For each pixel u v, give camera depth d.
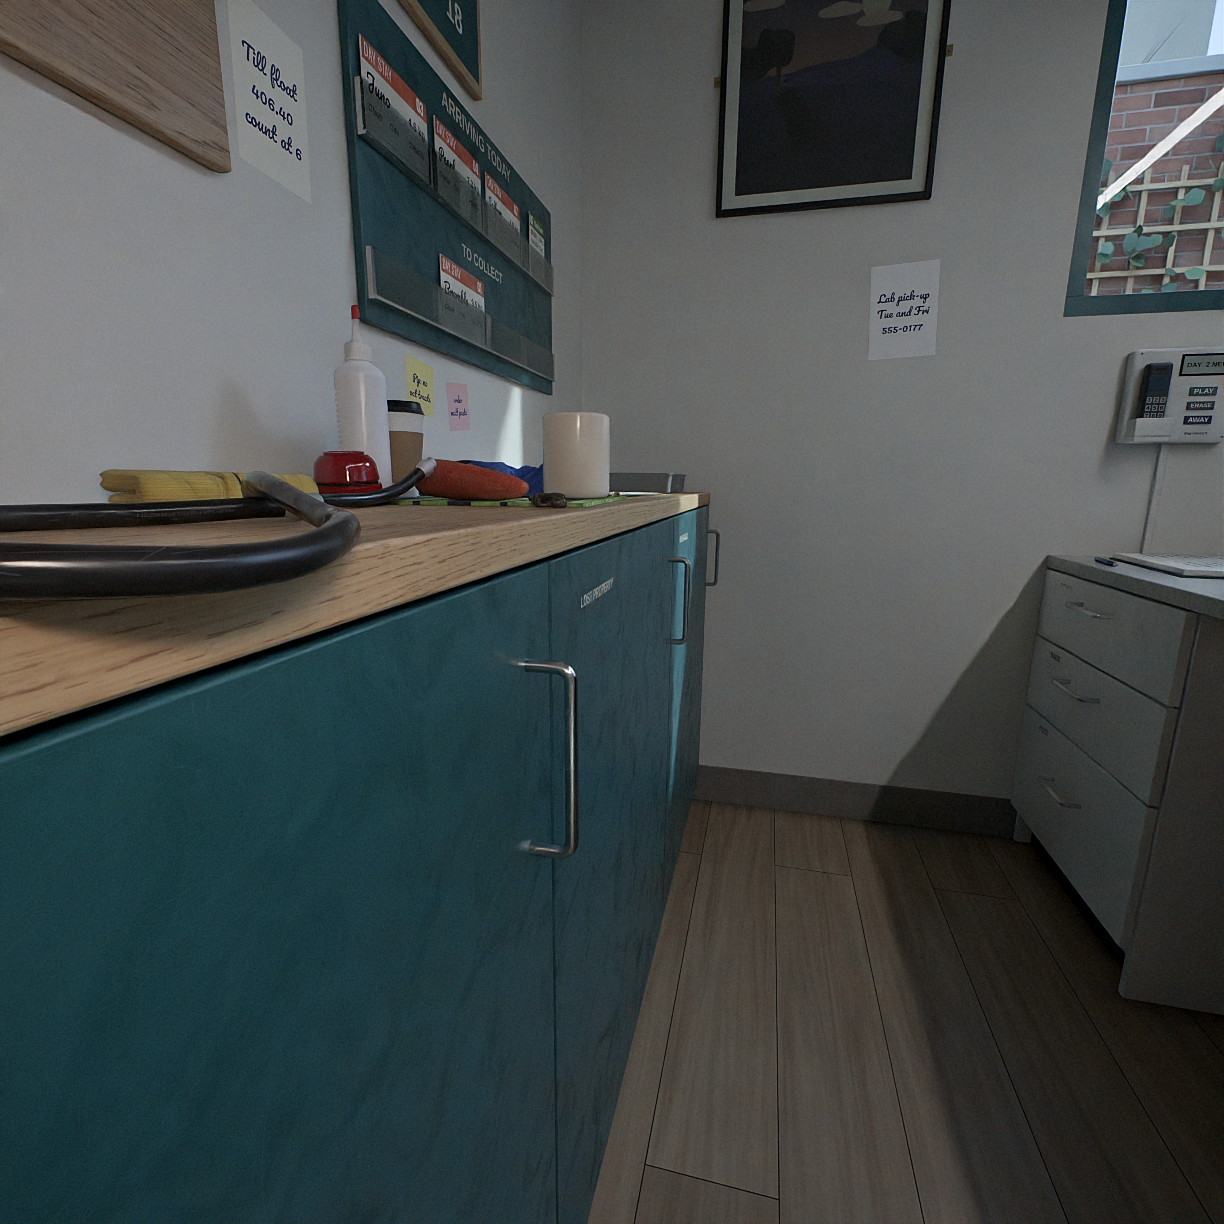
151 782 0.169
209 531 0.299
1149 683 1.108
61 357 0.467
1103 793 1.232
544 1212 0.557
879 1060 1.036
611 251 1.643
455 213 0.970
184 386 0.566
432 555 0.301
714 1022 1.107
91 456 0.492
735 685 1.795
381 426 0.661
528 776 0.453
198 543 0.243
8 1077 0.140
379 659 0.267
